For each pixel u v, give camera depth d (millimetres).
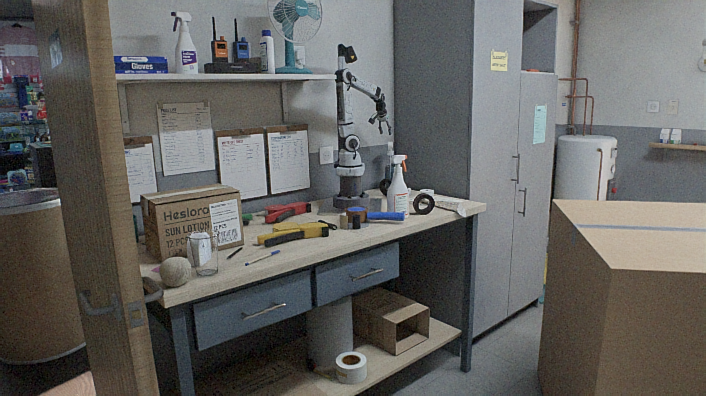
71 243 1471
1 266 2318
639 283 1253
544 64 2714
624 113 3637
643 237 1523
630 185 3692
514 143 2461
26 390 2214
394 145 2596
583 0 3726
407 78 2439
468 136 2210
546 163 2741
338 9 2202
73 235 1388
